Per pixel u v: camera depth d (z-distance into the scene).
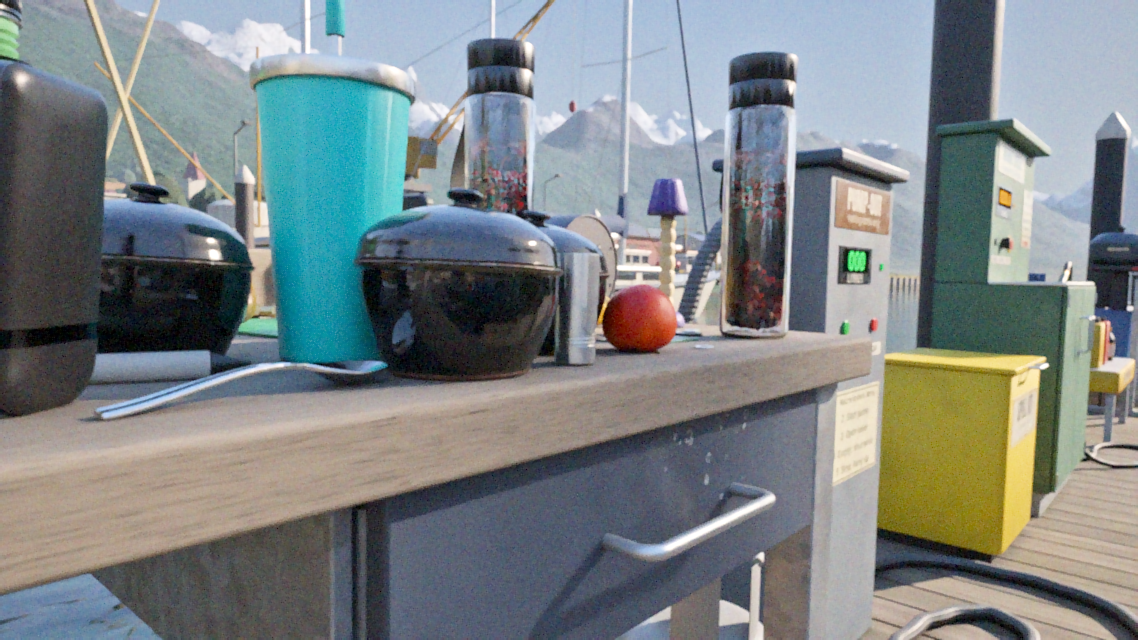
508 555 0.398
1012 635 1.887
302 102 0.423
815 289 1.563
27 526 0.217
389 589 0.341
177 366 0.370
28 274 0.270
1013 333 2.851
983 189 2.899
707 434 0.549
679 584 0.533
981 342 2.925
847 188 1.597
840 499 1.684
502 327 0.382
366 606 0.356
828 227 1.544
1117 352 5.218
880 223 1.765
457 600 0.372
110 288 0.372
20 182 0.263
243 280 0.428
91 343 0.308
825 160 1.520
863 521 1.809
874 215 1.731
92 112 0.295
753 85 0.670
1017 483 2.452
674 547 0.449
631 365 0.474
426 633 0.358
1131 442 4.228
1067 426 2.923
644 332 0.534
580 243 0.520
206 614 0.436
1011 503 2.395
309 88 0.422
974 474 2.354
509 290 0.378
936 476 2.429
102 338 0.379
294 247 0.437
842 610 1.737
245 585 0.400
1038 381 2.802
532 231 0.397
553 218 0.905
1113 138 10.966
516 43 0.653
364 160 0.438
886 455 2.533
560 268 0.417
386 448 0.310
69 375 0.296
